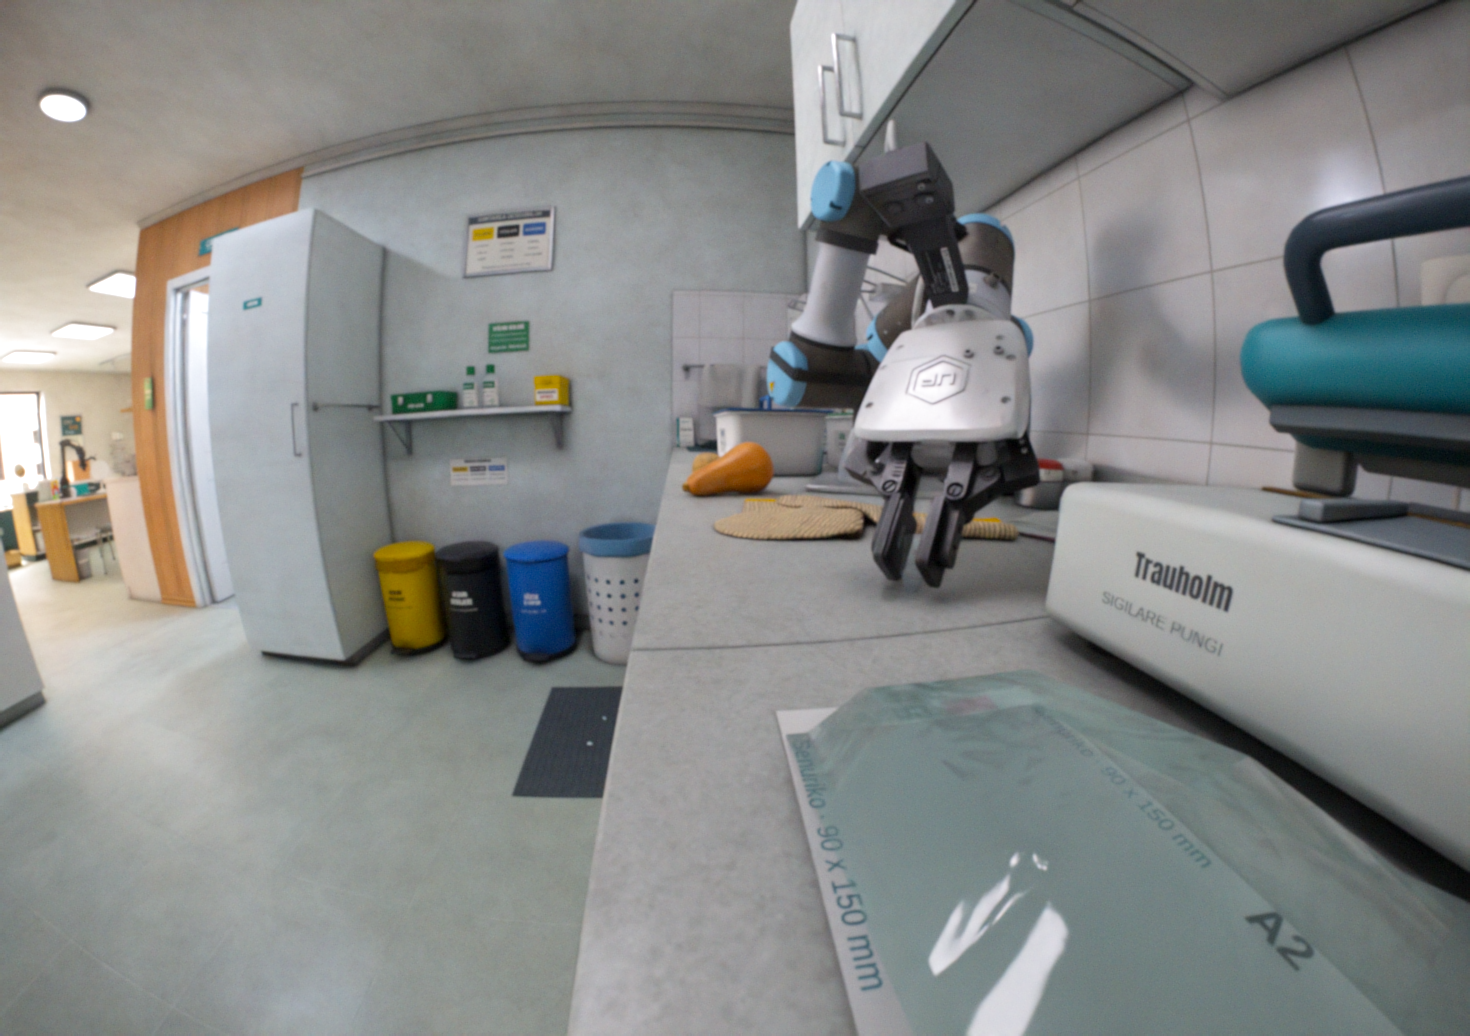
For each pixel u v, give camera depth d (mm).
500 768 1191
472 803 1035
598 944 60
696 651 176
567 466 2053
